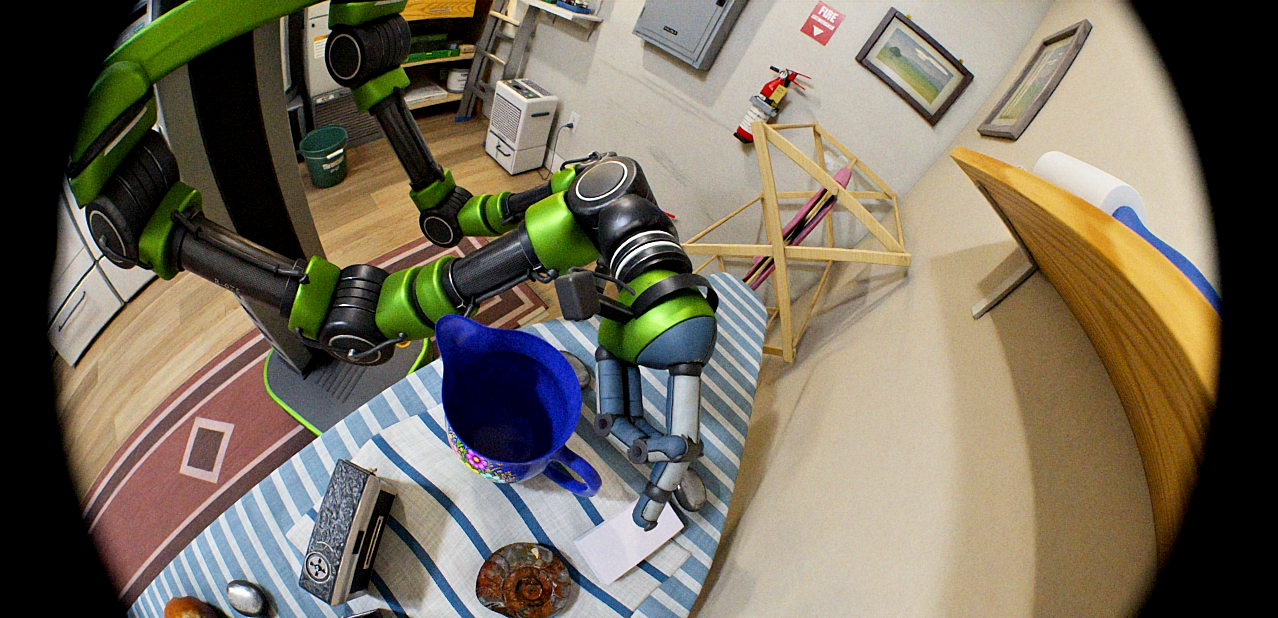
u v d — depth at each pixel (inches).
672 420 8.13
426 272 12.82
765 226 52.12
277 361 26.00
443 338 8.47
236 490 21.25
